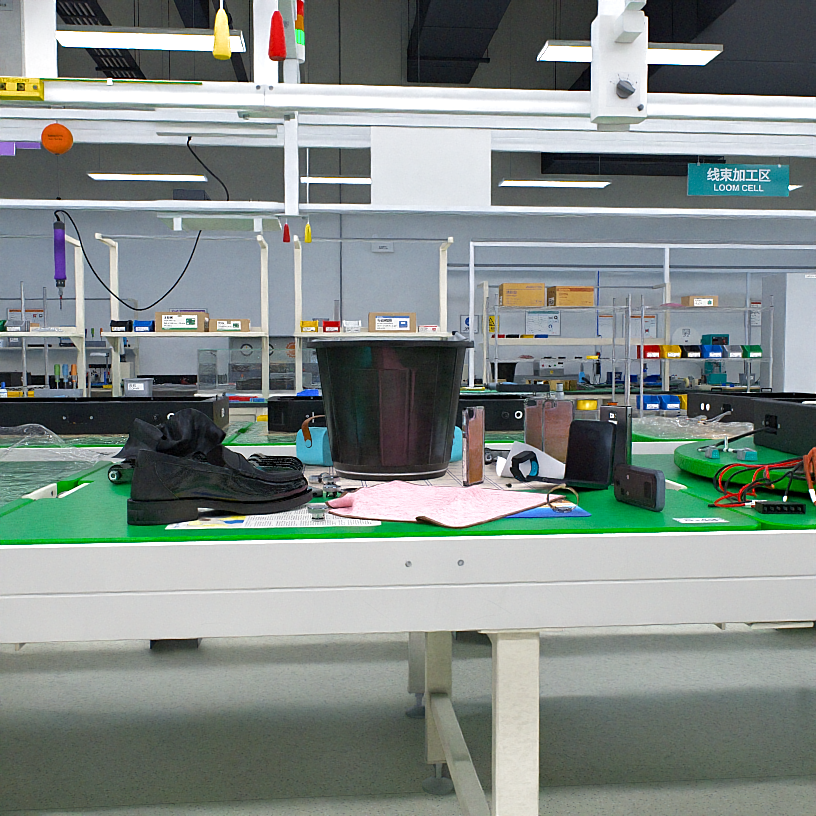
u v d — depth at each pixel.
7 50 1.527
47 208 2.679
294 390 7.016
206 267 10.700
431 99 1.586
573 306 7.756
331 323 5.546
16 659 3.138
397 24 10.746
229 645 3.288
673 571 1.231
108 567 1.162
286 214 2.703
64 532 1.216
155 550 1.166
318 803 2.111
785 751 2.388
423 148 2.776
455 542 1.201
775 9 5.865
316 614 1.190
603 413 1.674
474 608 1.208
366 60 10.736
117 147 10.534
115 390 5.503
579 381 10.611
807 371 7.973
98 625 1.165
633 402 10.506
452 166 2.787
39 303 10.551
